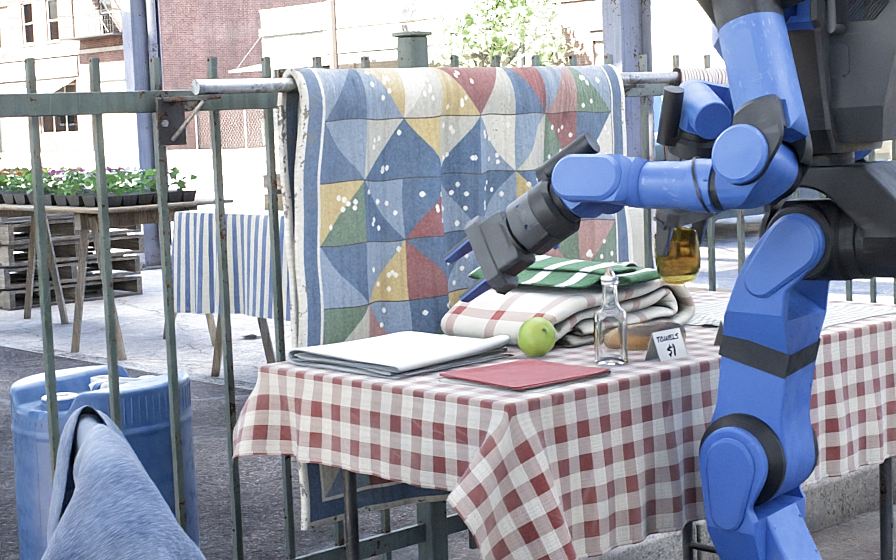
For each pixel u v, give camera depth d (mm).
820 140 2221
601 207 2217
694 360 2573
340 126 2919
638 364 2555
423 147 3035
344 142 2925
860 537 4162
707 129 2568
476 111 3135
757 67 2041
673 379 2501
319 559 3164
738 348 2370
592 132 3372
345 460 2527
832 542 4125
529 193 2230
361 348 2717
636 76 3508
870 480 4415
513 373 2468
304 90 2843
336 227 2919
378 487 3014
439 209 3050
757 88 2036
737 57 2060
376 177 2985
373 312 2998
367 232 2959
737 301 2338
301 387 2607
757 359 2355
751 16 2060
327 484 2925
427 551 3362
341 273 2927
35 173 2703
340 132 2920
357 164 2933
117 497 1714
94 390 3113
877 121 2170
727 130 2030
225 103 2957
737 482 2346
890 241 2203
